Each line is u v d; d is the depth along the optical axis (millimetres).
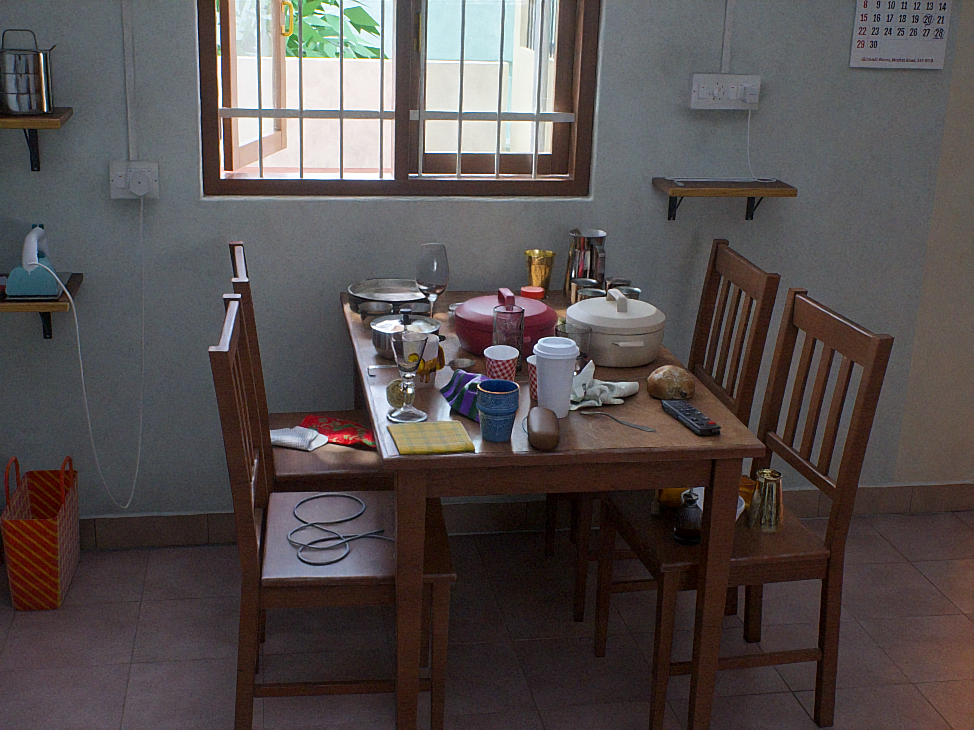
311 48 11148
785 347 3041
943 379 3960
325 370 3605
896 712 3003
